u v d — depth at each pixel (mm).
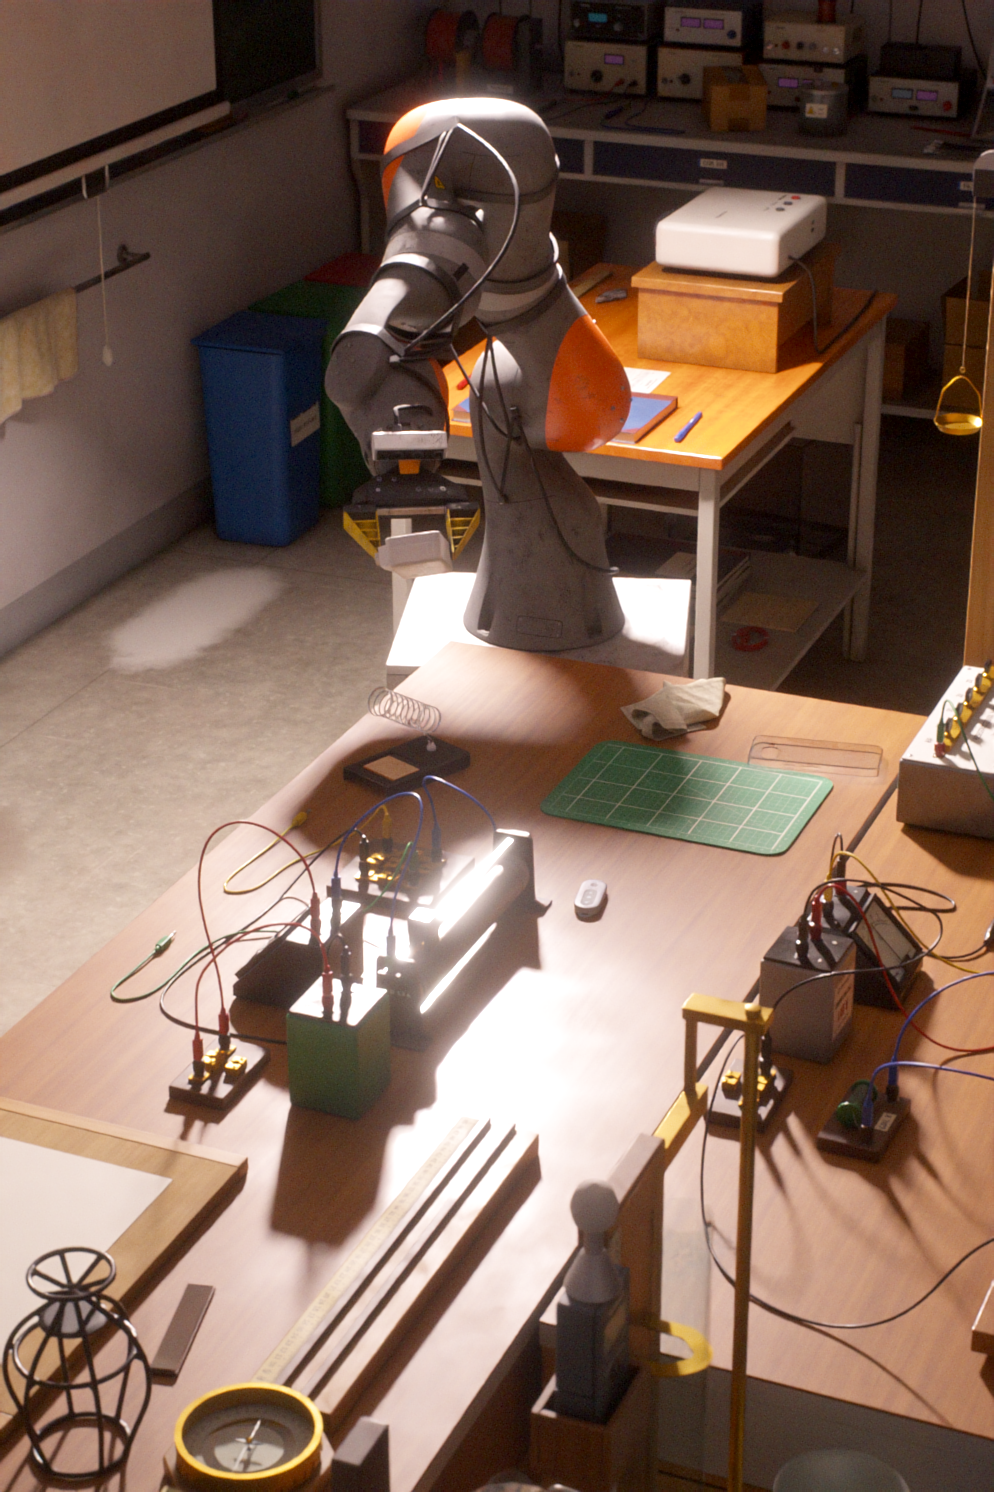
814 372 4890
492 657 3627
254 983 2803
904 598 5948
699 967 2877
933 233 6923
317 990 2631
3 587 5653
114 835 4941
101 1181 2496
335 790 3266
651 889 3035
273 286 6547
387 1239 2392
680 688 3478
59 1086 2674
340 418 6391
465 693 3522
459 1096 2653
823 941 2712
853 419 5464
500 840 2974
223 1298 2364
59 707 5452
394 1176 2530
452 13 6852
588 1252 1804
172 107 5701
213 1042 2719
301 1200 2496
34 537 5733
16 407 5456
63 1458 2177
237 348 6054
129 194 5865
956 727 3185
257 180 6387
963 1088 2662
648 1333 1987
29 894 4739
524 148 3605
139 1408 2232
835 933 2782
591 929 2953
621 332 5118
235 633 5792
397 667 3983
